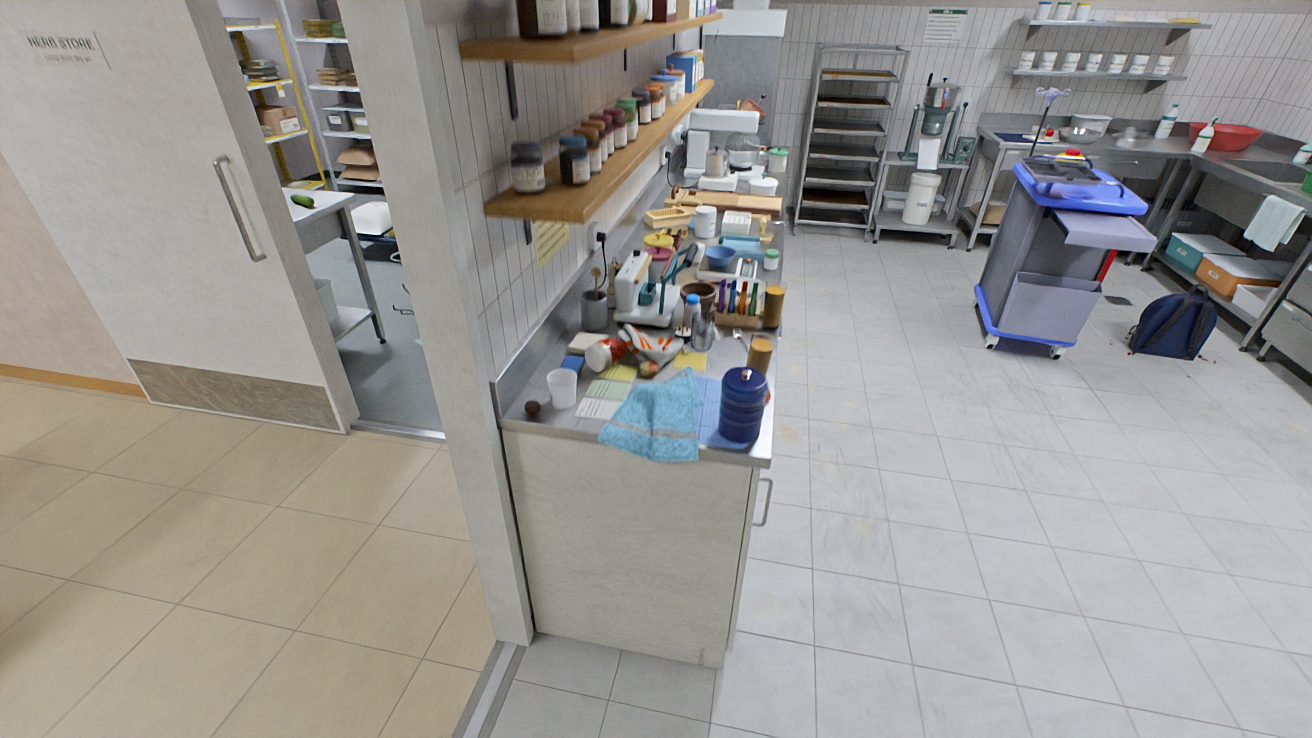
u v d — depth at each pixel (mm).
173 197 2109
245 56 5103
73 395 2874
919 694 1708
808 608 1942
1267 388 3101
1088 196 2835
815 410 2870
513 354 1408
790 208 5410
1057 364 3270
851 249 4706
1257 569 2106
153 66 1844
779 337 1888
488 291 1260
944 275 4295
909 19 4451
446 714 1640
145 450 2545
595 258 1959
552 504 1500
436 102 972
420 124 959
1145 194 4770
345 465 2486
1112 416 2869
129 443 2582
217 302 2352
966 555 2138
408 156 995
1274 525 2286
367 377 3049
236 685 1698
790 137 5080
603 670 1753
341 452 2555
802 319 3675
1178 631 1893
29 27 1857
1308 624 1923
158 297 2404
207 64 1803
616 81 2012
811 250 4673
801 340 3451
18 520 2203
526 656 1786
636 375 1535
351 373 3078
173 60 1819
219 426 2691
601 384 1495
